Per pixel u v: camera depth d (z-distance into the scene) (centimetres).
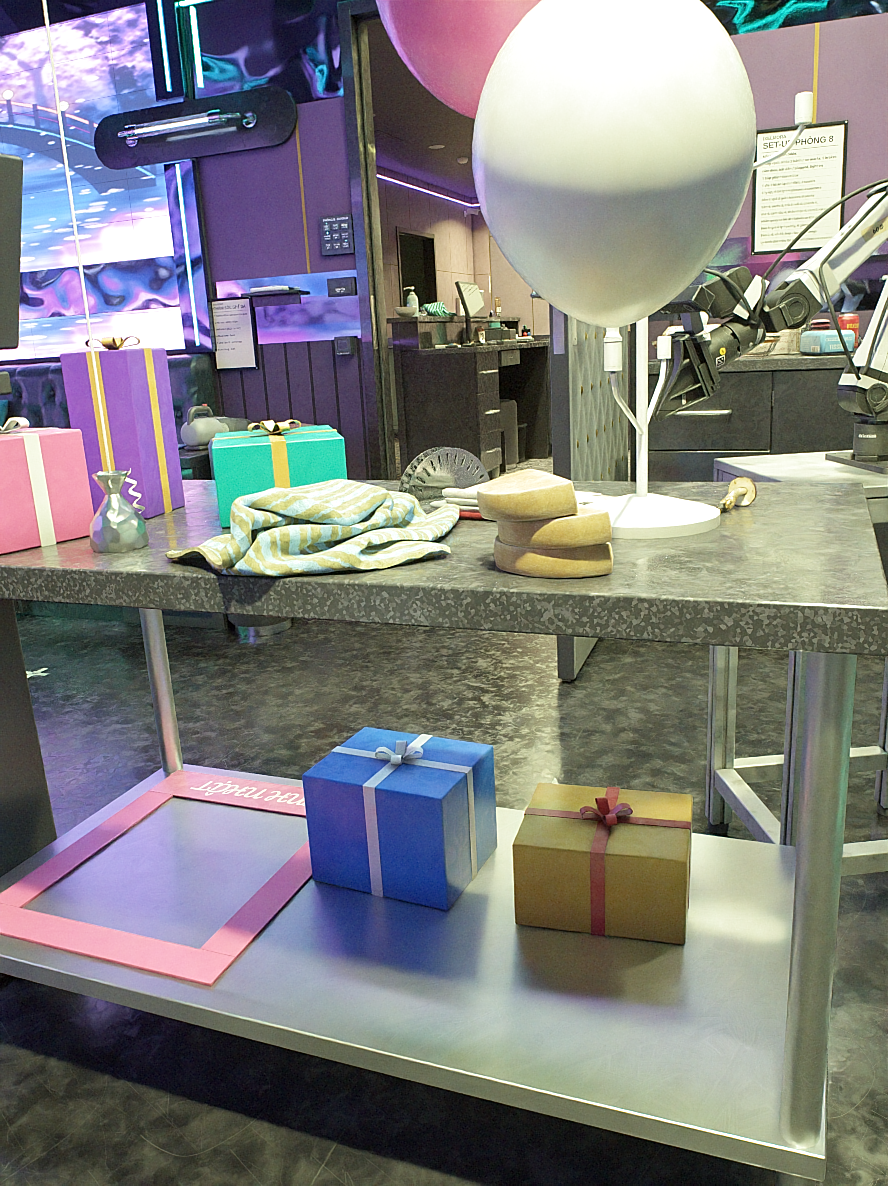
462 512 112.0
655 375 287.2
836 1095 117.7
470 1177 109.2
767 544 91.5
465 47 90.0
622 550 92.2
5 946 124.3
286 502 91.8
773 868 132.9
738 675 262.3
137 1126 118.9
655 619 76.4
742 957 114.5
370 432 373.7
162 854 145.6
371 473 378.5
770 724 229.1
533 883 121.0
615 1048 101.0
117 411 121.1
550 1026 104.8
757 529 98.4
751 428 281.2
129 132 362.3
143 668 295.5
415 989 112.1
